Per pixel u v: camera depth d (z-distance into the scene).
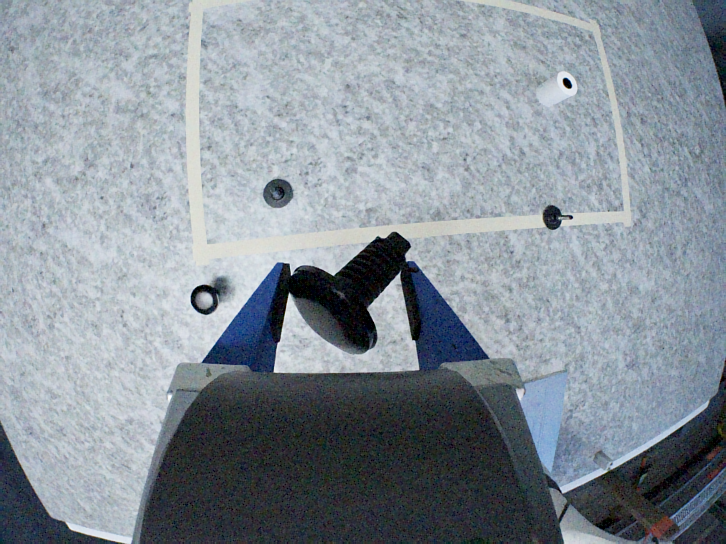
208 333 0.421
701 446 1.306
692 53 0.481
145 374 0.414
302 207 0.418
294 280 0.108
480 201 0.447
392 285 0.444
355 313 0.097
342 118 0.411
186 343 0.418
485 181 0.444
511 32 0.423
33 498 1.254
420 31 0.408
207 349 0.423
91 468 0.416
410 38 0.408
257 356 0.082
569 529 0.268
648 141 0.478
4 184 0.344
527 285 0.471
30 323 0.377
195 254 0.407
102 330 0.399
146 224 0.393
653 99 0.472
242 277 0.419
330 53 0.398
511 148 0.444
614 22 0.444
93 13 0.332
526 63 0.432
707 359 0.583
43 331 0.383
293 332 0.435
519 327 0.477
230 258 0.414
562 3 0.427
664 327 0.533
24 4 0.292
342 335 0.105
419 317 0.101
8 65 0.310
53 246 0.373
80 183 0.371
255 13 0.376
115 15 0.341
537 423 0.496
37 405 0.391
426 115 0.424
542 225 0.463
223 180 0.401
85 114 0.358
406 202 0.434
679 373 0.563
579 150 0.459
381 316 0.447
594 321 0.498
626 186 0.479
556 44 0.435
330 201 0.422
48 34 0.320
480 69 0.425
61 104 0.348
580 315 0.492
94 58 0.347
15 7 0.287
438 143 0.430
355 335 0.102
